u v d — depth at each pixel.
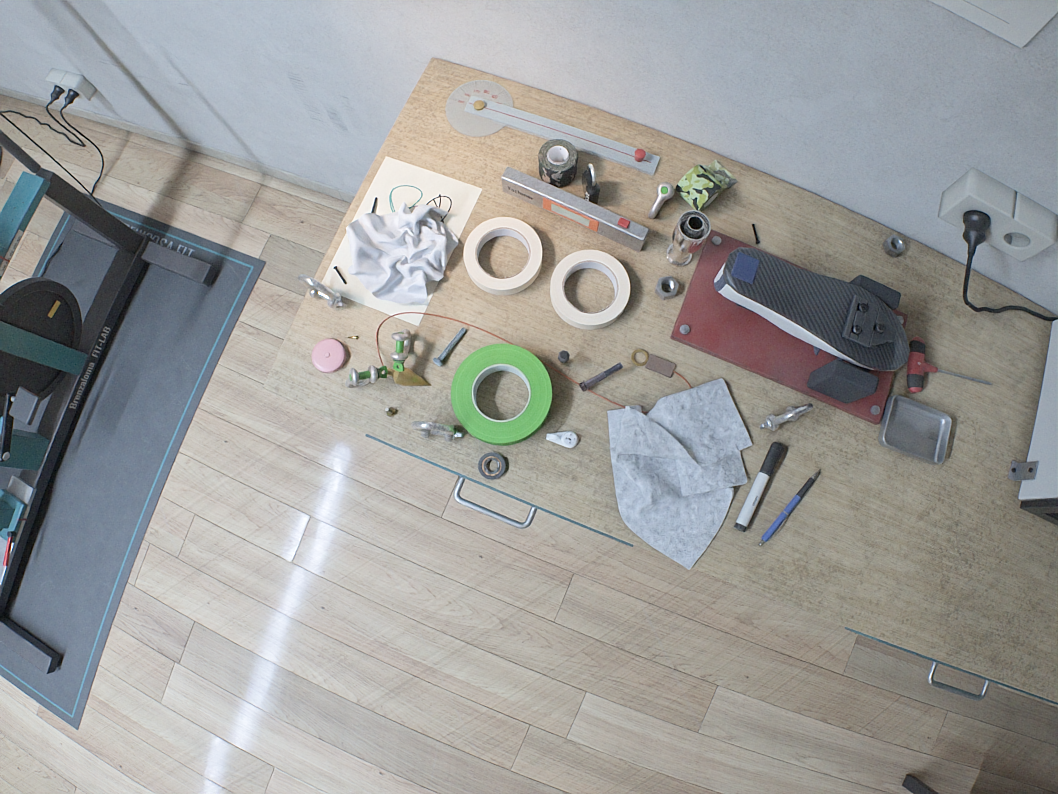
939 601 0.876
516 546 1.747
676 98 0.916
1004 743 1.607
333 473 1.788
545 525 1.755
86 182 1.968
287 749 1.663
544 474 0.921
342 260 0.980
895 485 0.906
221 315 1.869
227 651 1.711
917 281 0.957
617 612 1.712
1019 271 0.904
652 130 1.006
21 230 1.349
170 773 1.651
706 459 0.897
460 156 1.005
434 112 1.020
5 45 1.580
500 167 1.000
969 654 0.860
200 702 1.687
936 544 0.890
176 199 1.942
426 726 1.671
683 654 1.689
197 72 1.403
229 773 1.652
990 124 0.670
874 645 1.676
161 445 1.808
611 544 1.742
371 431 0.936
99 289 1.808
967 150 0.733
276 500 1.779
